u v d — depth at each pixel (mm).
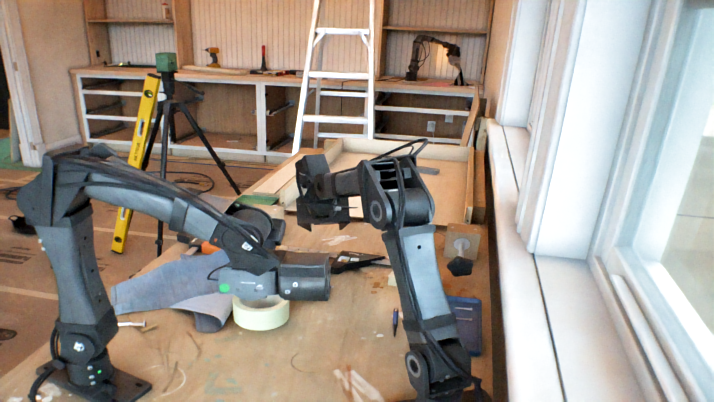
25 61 4279
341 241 1424
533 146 846
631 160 683
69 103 4897
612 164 739
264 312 992
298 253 727
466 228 1338
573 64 699
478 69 4719
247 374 886
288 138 5230
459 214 1600
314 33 3149
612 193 733
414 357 751
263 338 989
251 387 855
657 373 469
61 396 810
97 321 762
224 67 5161
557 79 746
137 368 887
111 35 5236
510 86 1756
